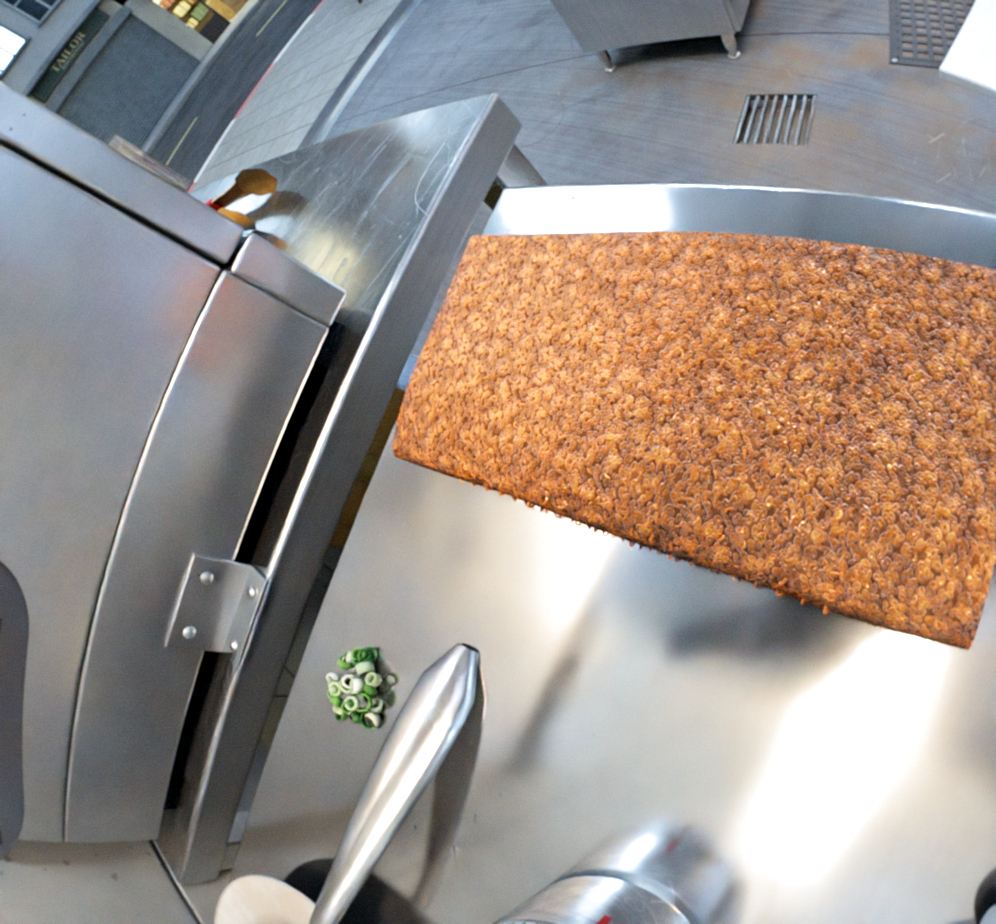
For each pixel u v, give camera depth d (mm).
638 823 124
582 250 184
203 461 254
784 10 1234
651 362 157
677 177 1271
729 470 135
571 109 1591
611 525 151
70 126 161
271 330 267
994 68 239
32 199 159
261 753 444
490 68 1972
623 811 128
